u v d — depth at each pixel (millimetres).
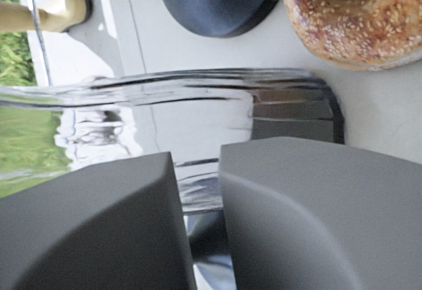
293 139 85
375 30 258
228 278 373
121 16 450
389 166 57
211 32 355
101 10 1774
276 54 342
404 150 290
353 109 308
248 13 332
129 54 449
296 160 67
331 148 73
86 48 1862
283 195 52
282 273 57
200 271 407
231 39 367
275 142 84
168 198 69
